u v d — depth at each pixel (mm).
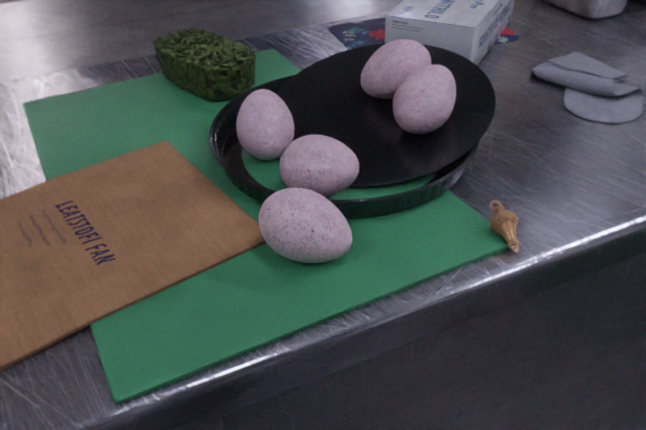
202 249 534
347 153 559
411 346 572
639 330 756
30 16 1044
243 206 589
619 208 579
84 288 499
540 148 668
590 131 694
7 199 607
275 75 825
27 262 529
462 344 607
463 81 689
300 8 1049
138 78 827
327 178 555
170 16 1031
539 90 779
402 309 484
